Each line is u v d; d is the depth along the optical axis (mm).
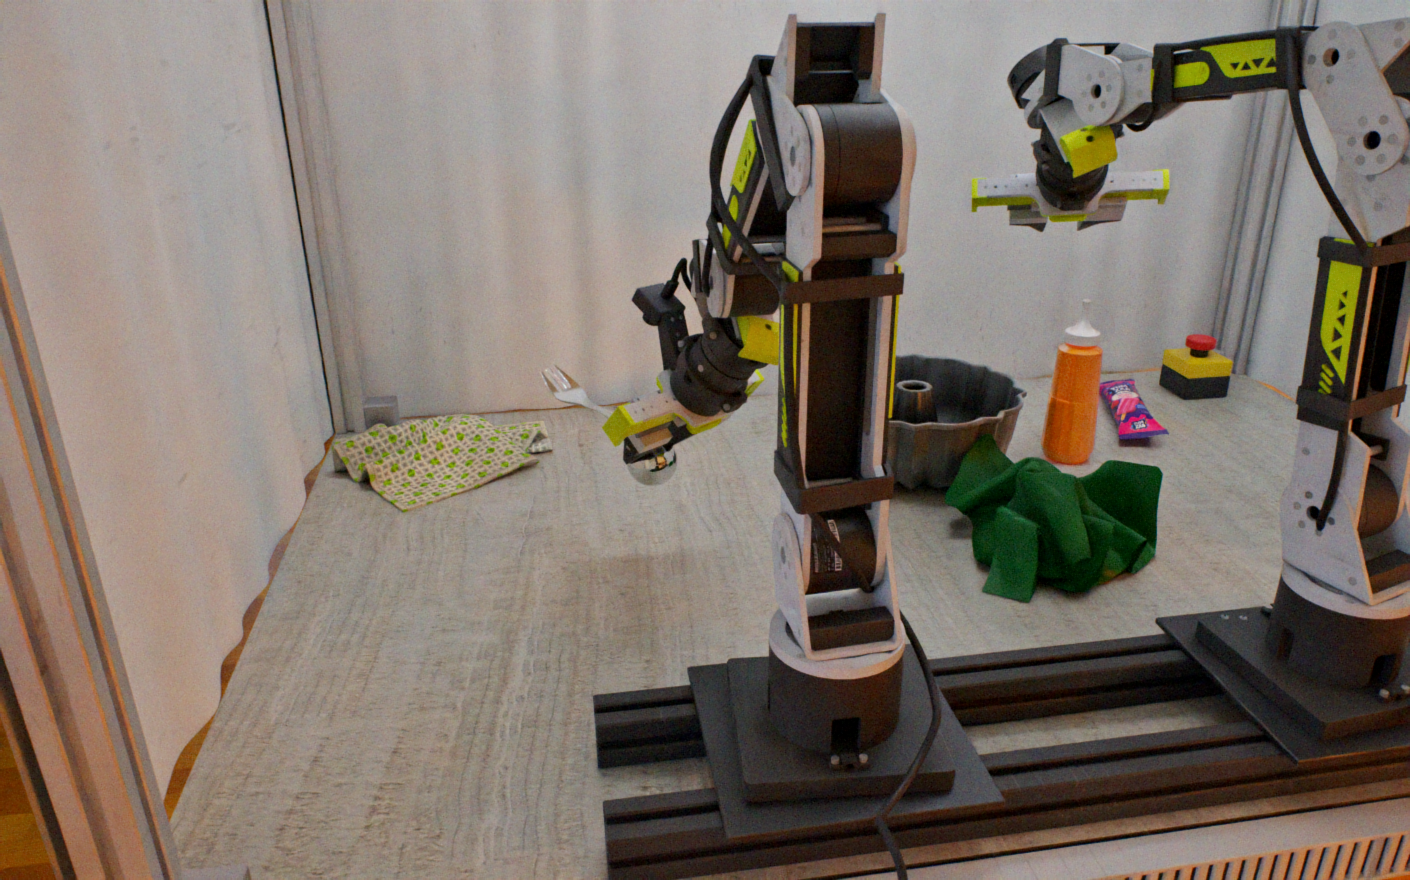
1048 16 1380
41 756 565
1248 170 1490
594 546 1110
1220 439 1364
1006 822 721
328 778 784
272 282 1179
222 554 918
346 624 975
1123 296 1562
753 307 843
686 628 967
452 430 1300
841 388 701
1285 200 1477
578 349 1458
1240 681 809
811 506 667
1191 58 794
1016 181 1042
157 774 755
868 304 671
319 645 944
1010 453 1326
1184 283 1566
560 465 1299
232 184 1017
